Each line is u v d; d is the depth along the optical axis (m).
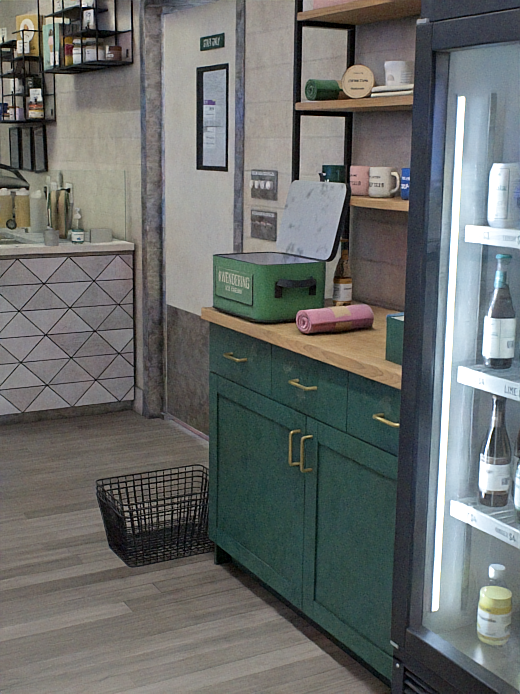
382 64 3.218
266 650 2.854
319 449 2.731
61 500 4.033
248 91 4.014
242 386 3.095
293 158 3.283
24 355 5.037
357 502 2.587
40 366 5.088
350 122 3.356
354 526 2.609
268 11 3.822
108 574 3.344
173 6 4.817
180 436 4.944
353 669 2.756
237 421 3.156
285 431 2.889
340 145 3.469
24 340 5.023
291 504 2.895
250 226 4.095
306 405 2.761
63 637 2.912
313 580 2.808
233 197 4.362
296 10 3.190
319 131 3.579
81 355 5.185
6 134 7.238
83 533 3.693
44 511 3.909
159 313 5.167
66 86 5.977
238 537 3.220
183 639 2.911
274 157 3.877
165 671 2.732
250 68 3.986
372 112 3.288
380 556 2.515
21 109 6.358
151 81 4.919
